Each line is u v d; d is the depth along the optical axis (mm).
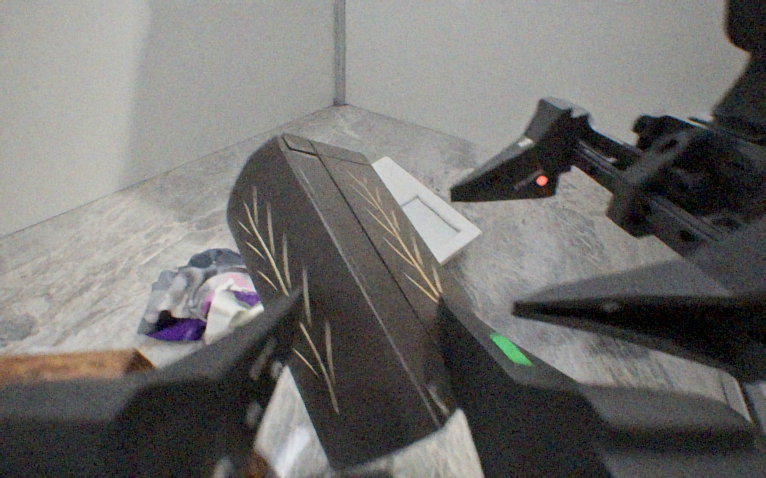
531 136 173
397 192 453
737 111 121
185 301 329
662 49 517
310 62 739
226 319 292
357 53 795
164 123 506
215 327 294
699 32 486
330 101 868
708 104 528
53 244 391
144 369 94
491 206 559
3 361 84
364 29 749
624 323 115
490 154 732
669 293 92
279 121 728
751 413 296
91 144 432
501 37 620
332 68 818
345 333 113
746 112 118
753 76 116
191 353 74
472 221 518
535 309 114
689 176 130
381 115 860
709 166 123
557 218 550
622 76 562
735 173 108
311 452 251
